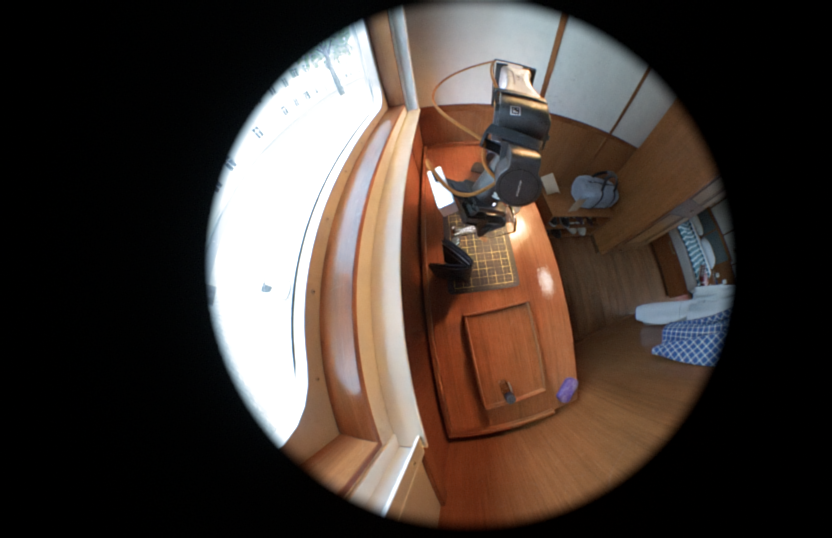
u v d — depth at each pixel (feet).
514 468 0.613
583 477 0.313
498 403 1.158
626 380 1.173
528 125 0.498
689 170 0.995
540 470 0.524
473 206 0.821
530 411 1.137
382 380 0.489
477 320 1.443
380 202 0.767
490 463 0.717
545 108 0.443
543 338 1.405
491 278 1.586
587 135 2.203
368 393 0.393
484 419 1.114
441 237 1.726
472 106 1.786
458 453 0.882
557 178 3.569
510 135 0.523
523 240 1.748
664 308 1.899
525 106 0.445
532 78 0.621
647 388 0.795
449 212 0.750
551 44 0.723
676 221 2.330
